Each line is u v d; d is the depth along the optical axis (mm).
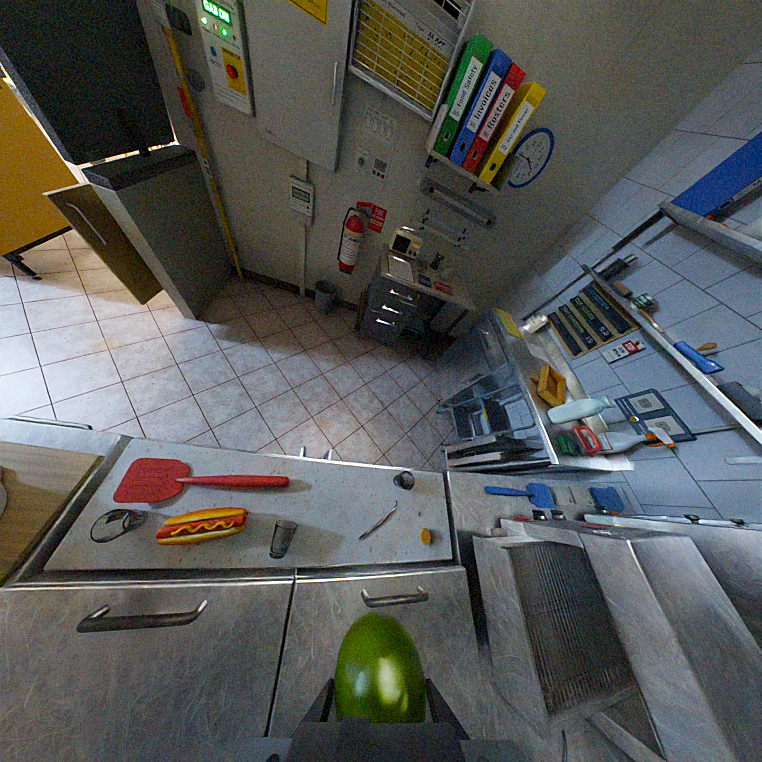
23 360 1032
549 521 556
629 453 913
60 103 663
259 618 315
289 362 1611
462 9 750
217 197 1293
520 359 1169
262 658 295
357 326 1865
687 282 842
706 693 247
